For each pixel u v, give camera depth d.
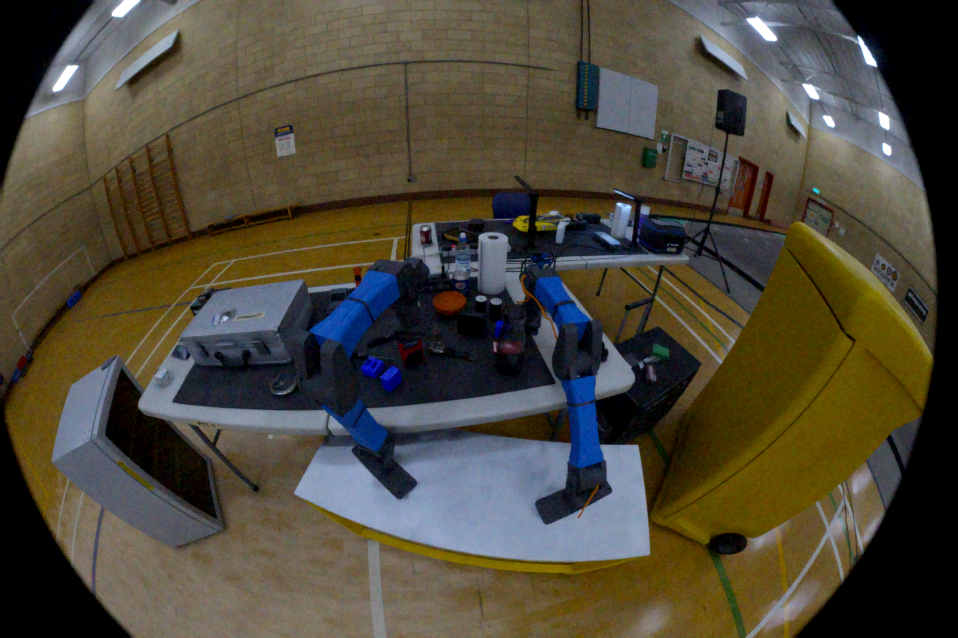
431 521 0.525
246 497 0.934
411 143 4.859
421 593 0.705
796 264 0.546
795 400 0.355
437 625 0.582
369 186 5.187
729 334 1.913
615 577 0.682
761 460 0.441
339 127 4.425
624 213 1.615
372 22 3.353
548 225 1.625
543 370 0.801
